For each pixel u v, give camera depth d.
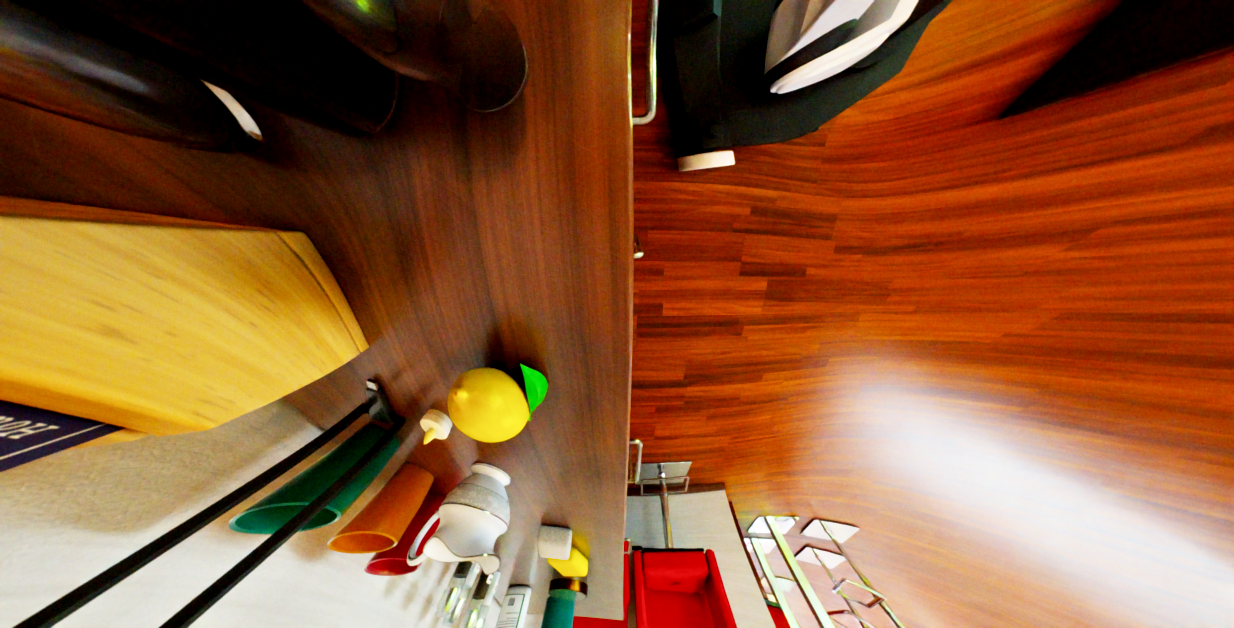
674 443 1.638
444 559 0.250
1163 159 0.888
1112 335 1.160
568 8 0.114
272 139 0.150
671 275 1.127
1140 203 0.938
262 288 0.161
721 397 1.434
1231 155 0.893
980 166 0.869
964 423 1.480
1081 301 1.094
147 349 0.141
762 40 0.605
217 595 0.177
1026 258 1.014
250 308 0.158
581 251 0.178
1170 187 0.921
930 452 1.640
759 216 0.989
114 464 0.237
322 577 0.345
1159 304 1.094
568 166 0.154
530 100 0.135
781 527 2.380
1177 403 1.299
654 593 1.266
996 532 1.962
